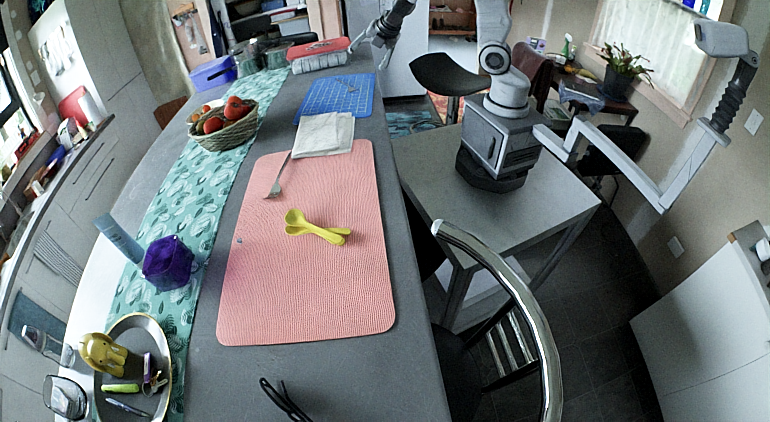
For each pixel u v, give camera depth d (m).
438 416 0.325
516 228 0.708
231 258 0.467
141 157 1.537
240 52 0.951
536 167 0.863
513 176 0.756
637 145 1.325
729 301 0.605
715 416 0.553
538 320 0.380
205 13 1.277
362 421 0.320
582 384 1.095
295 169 0.616
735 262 0.584
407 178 0.818
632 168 0.411
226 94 0.958
